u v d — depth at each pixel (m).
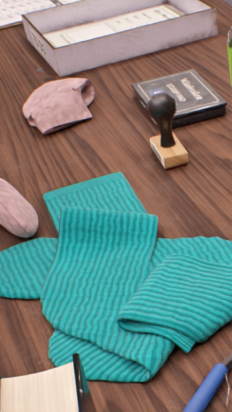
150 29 1.019
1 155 0.823
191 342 0.533
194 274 0.578
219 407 0.492
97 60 1.008
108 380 0.520
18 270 0.633
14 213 0.652
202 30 1.057
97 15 1.160
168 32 1.034
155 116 0.735
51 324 0.568
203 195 0.713
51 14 1.126
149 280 0.571
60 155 0.810
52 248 0.656
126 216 0.647
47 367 0.539
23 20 1.106
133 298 0.557
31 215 0.674
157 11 1.162
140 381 0.516
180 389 0.509
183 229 0.669
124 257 0.627
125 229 0.643
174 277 0.574
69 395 0.317
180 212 0.692
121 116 0.876
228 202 0.699
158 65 0.997
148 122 0.856
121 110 0.890
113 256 0.630
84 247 0.637
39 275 0.625
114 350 0.533
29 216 0.670
